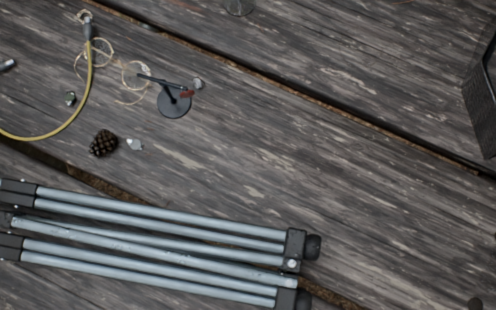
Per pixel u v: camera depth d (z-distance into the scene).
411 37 0.722
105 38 0.734
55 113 0.716
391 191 0.683
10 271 0.678
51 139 0.709
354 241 0.673
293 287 0.566
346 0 0.734
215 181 0.692
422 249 0.669
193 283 0.620
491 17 0.724
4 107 0.720
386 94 0.708
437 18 0.725
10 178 0.701
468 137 0.694
